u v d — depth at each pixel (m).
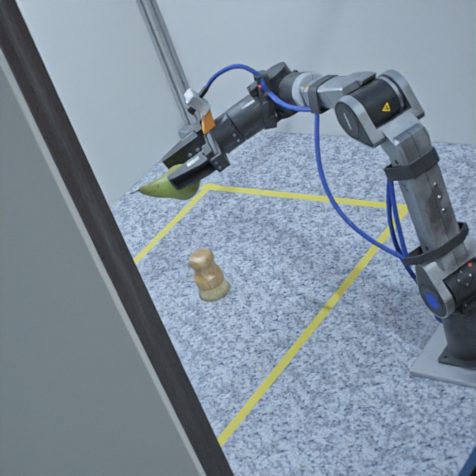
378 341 1.649
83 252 0.830
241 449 1.548
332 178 2.094
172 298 1.928
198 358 1.759
